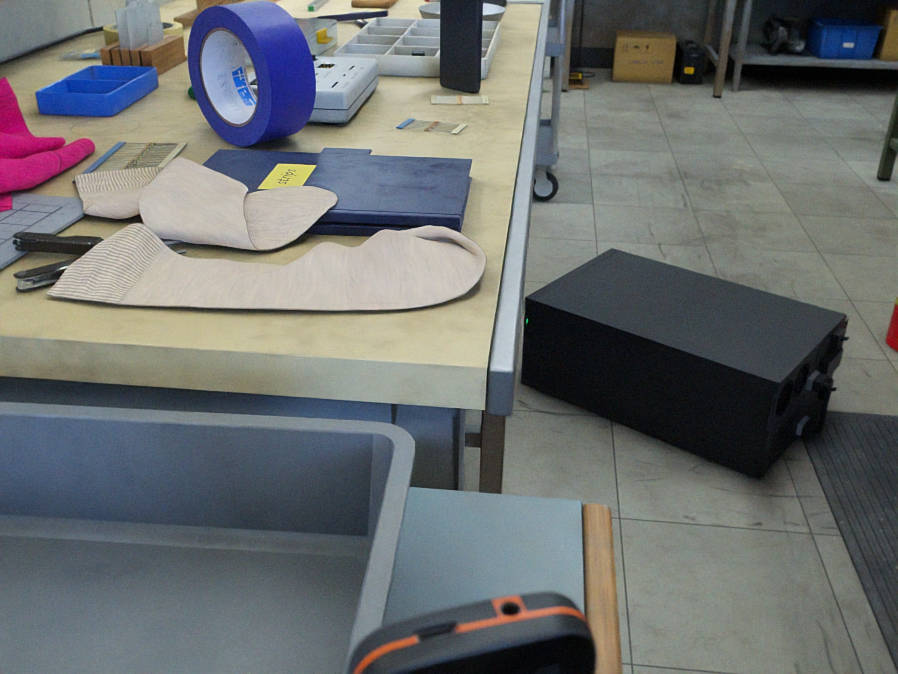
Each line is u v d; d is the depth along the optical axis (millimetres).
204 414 380
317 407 520
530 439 1812
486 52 1097
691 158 3532
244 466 381
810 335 1760
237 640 346
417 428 517
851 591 1448
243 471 382
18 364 489
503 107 935
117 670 333
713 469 1732
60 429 380
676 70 4813
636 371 1789
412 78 1050
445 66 996
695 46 4677
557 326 1876
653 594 1435
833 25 4667
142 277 536
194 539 395
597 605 369
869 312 2346
